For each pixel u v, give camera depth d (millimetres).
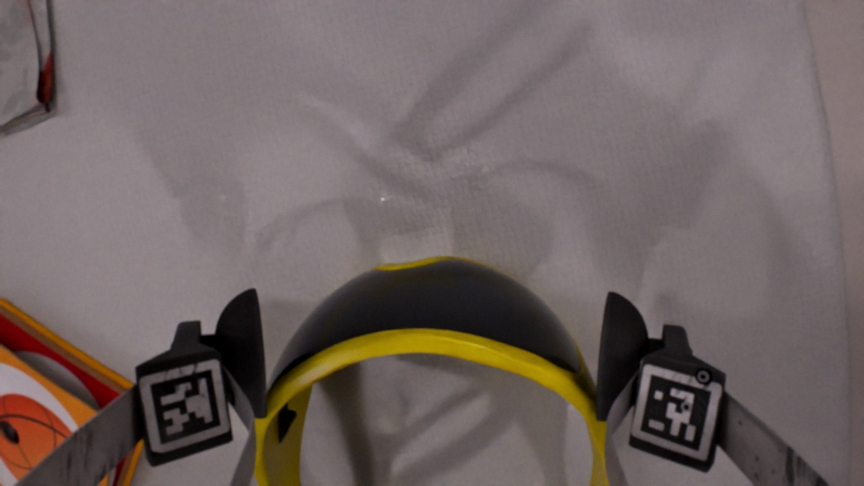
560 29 186
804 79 180
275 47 195
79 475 70
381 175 199
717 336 198
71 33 200
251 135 201
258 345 120
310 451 220
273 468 161
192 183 206
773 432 75
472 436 212
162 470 228
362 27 191
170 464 227
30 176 212
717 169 188
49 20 200
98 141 206
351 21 191
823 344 195
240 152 202
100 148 207
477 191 197
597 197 194
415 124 195
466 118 193
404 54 192
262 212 205
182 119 202
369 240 203
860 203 185
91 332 220
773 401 200
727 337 198
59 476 65
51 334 220
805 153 184
